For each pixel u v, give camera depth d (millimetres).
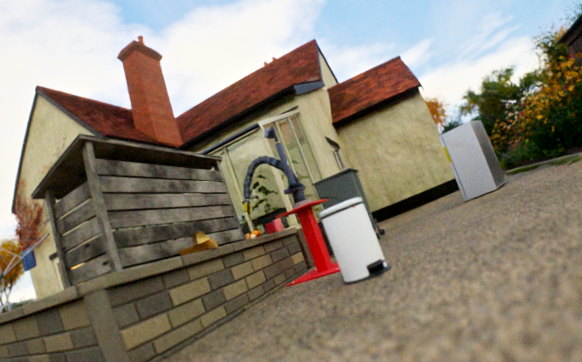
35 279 8909
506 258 1072
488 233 1618
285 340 1221
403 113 8189
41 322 1629
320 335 1132
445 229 2457
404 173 8148
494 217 1988
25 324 1707
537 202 1760
